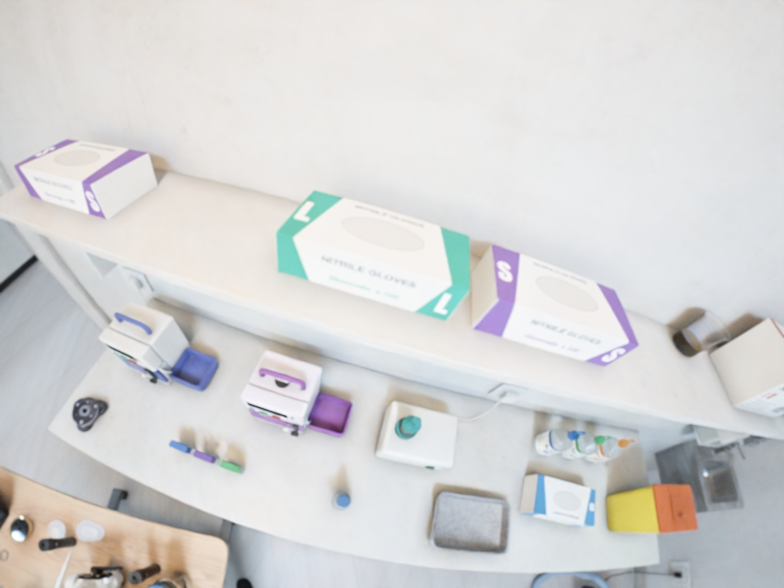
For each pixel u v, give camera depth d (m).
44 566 0.351
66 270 0.897
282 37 0.289
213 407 0.727
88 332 1.524
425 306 0.363
